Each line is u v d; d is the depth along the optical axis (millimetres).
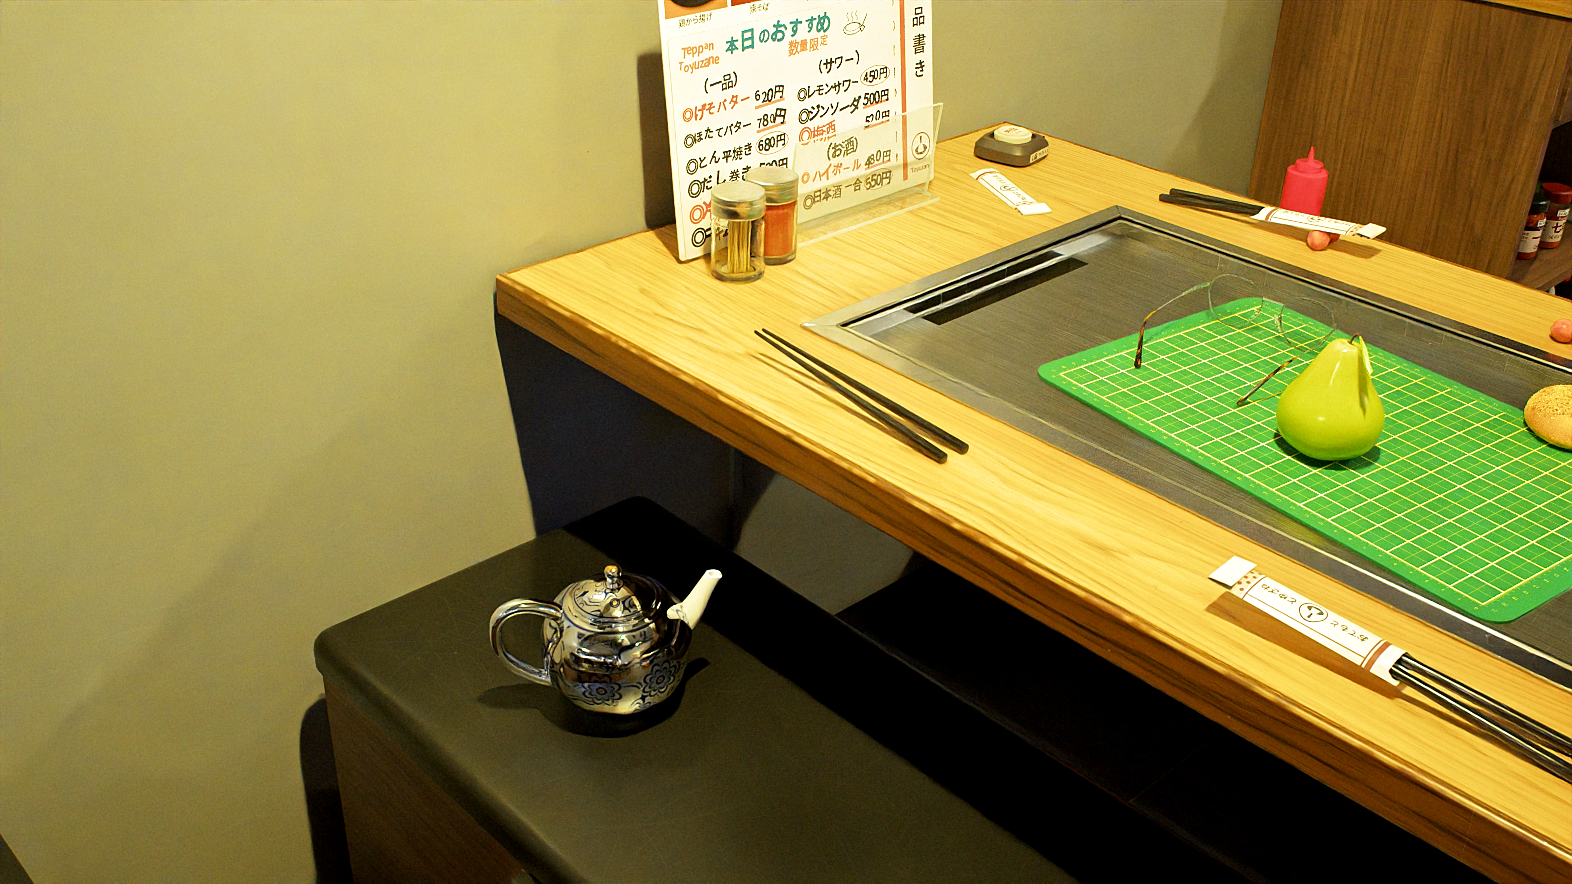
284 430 1378
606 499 1696
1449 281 1506
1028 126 1972
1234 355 1376
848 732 1311
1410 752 895
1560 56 2024
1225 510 1118
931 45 1647
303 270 1331
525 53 1404
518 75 1408
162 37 1173
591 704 1273
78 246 1189
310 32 1254
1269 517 1143
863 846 1194
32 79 1120
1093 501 1130
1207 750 1953
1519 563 1094
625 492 1712
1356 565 1063
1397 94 2202
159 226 1227
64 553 1277
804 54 1524
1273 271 1516
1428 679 956
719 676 1372
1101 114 2075
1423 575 1077
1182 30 2134
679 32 1412
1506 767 886
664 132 1554
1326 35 2252
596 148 1502
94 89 1153
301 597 1460
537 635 1417
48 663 1304
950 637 2146
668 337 1351
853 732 1311
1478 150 2142
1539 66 2047
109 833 1411
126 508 1300
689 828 1207
